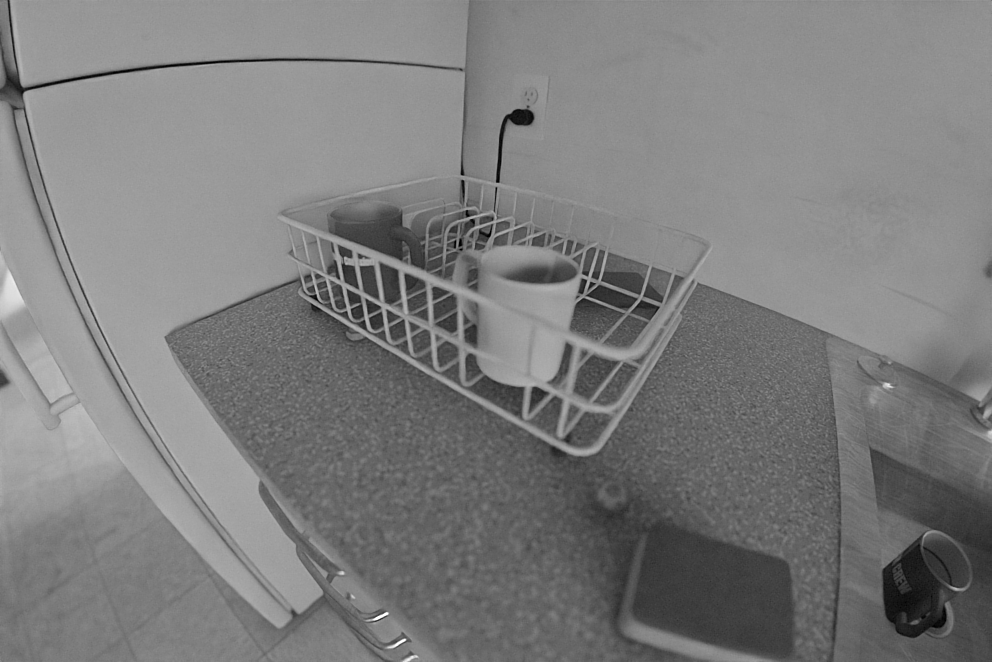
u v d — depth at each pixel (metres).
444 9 0.536
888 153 0.367
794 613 0.187
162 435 0.441
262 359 0.365
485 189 0.789
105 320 0.341
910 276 0.404
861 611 0.178
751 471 0.288
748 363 0.421
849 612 0.178
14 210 0.229
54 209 0.262
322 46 0.422
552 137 0.655
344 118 0.498
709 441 0.316
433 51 0.562
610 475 0.283
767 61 0.412
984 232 0.317
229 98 0.364
